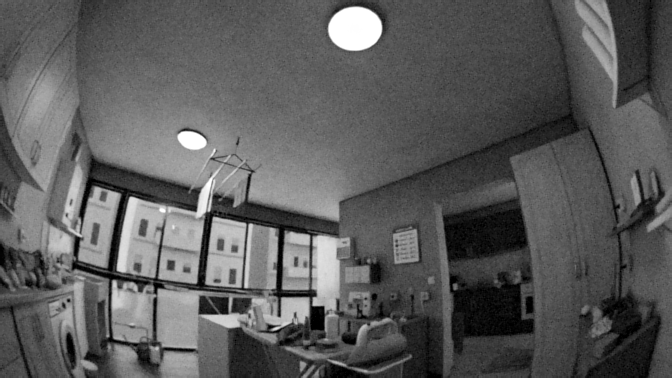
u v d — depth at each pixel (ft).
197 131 6.814
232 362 4.576
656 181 0.808
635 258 1.653
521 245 12.001
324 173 9.741
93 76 3.922
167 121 6.208
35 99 1.376
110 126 5.997
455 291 12.709
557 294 3.797
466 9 3.254
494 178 7.181
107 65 3.797
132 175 9.343
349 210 12.287
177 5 3.044
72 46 2.001
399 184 10.298
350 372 7.890
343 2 3.411
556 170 4.522
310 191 11.580
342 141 7.572
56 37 1.200
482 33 3.666
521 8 2.868
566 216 4.122
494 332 10.370
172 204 10.449
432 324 7.440
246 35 3.954
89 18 2.338
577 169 4.059
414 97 5.622
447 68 4.659
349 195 12.084
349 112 6.253
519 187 5.248
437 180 8.916
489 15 3.248
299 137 7.350
